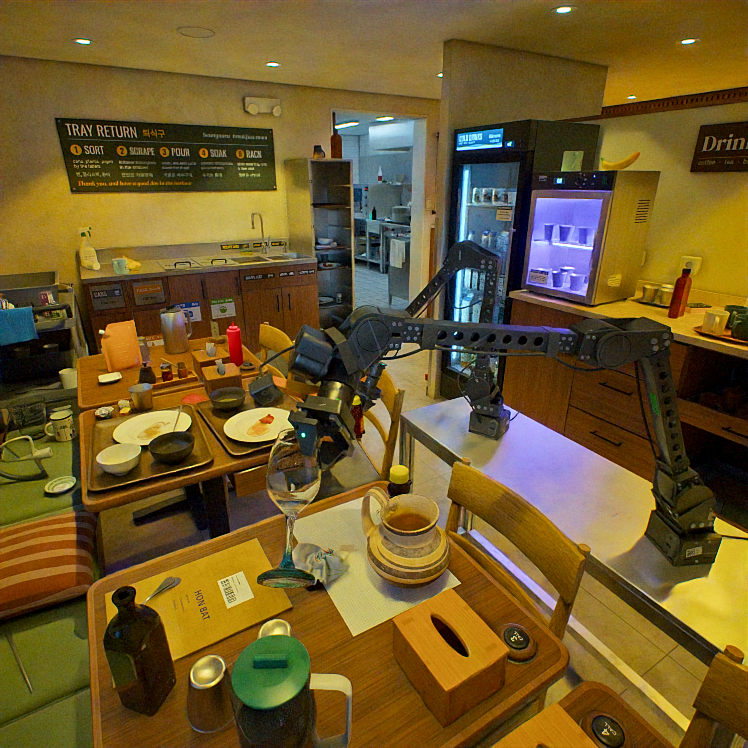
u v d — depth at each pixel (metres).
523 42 2.669
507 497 1.098
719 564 0.958
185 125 3.506
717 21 2.327
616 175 2.030
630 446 2.175
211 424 1.500
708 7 2.139
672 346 1.927
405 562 0.856
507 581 1.111
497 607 0.874
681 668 1.525
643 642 1.611
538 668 0.764
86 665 1.068
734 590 0.897
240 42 2.652
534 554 1.030
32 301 2.380
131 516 2.227
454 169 2.821
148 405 1.629
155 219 3.616
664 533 0.978
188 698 0.684
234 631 0.823
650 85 3.882
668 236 2.415
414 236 5.026
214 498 1.626
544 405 2.568
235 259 3.781
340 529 1.071
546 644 0.804
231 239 3.950
